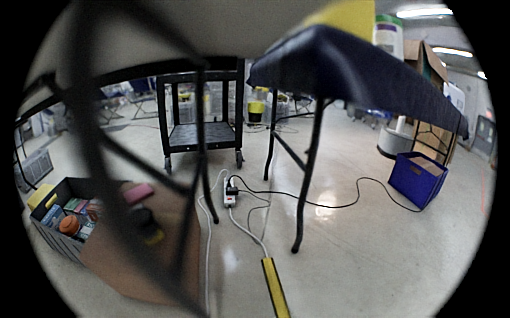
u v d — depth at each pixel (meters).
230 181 1.000
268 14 0.154
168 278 0.095
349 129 2.677
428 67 0.315
